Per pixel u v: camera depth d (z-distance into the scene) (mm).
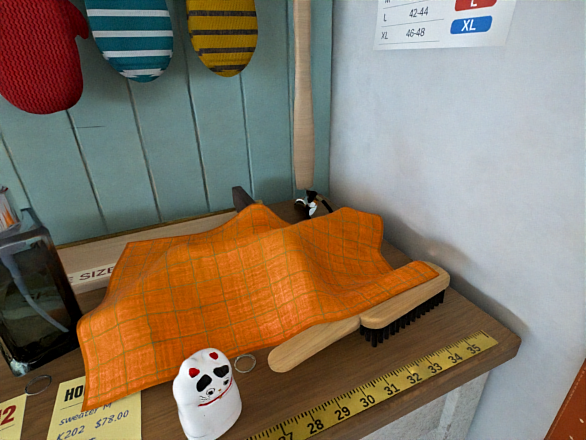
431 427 411
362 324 334
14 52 377
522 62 319
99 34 409
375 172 566
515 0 312
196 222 570
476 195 397
